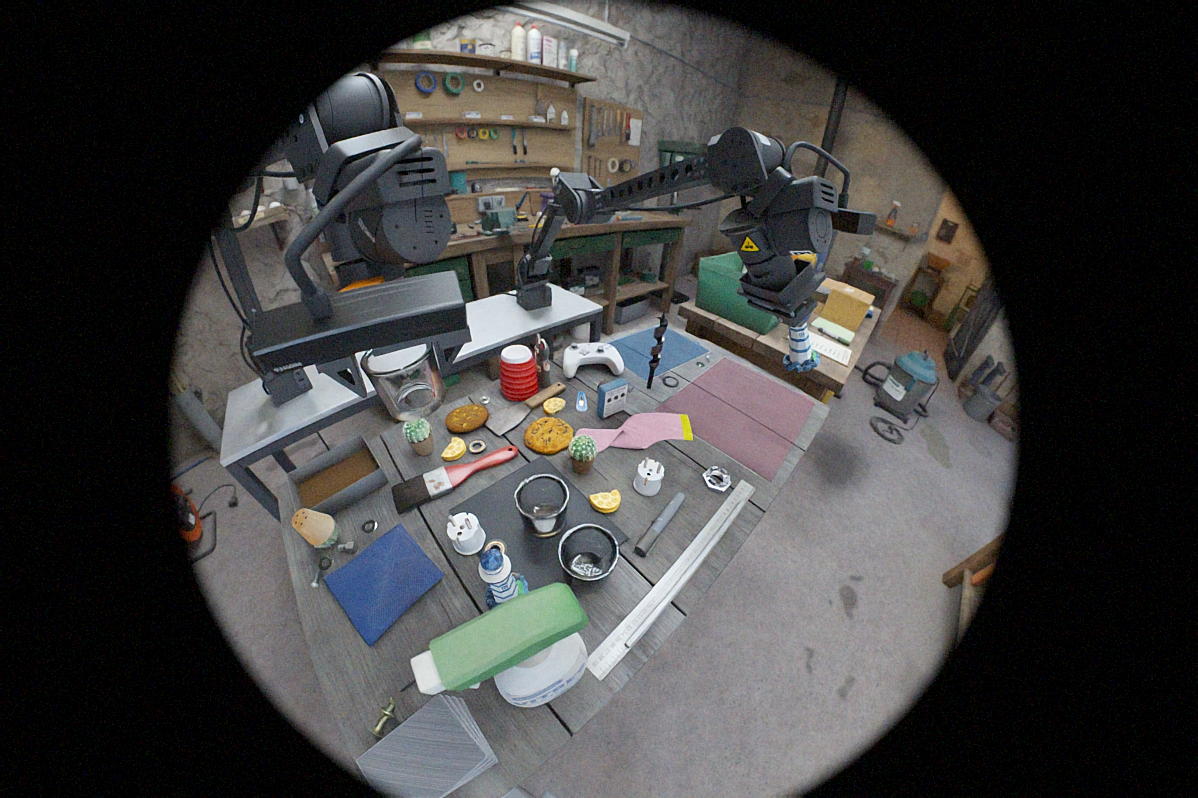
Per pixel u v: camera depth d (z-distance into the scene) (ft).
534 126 5.667
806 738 2.408
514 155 5.959
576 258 8.914
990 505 4.665
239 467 1.722
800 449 2.044
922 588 3.558
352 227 0.584
